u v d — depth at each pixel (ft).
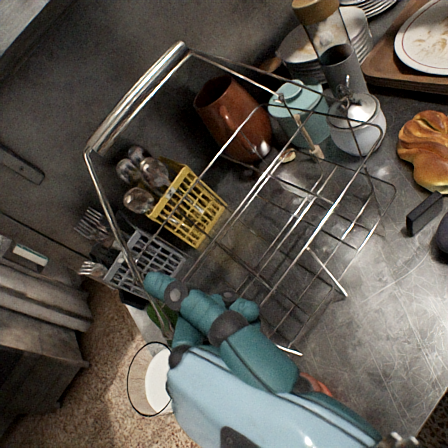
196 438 0.372
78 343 7.106
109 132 0.697
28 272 6.443
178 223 1.826
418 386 0.891
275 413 0.294
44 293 6.518
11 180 1.519
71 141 1.648
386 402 0.924
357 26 1.669
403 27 1.583
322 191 1.562
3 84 1.312
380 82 1.561
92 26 1.451
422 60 1.393
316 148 1.621
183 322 0.449
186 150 2.147
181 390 0.355
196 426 0.357
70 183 1.742
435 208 1.080
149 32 1.645
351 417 0.288
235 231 1.798
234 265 1.674
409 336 0.988
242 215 1.829
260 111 1.760
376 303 1.125
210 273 1.750
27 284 6.276
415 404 0.870
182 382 0.355
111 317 6.787
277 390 0.318
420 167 1.172
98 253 2.042
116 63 1.616
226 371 0.347
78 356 6.132
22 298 5.808
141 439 4.602
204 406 0.331
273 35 2.164
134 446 4.604
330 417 0.285
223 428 0.311
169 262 2.009
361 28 1.630
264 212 1.736
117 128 0.705
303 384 0.333
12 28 0.709
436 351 0.909
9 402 5.269
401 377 0.936
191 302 0.421
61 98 1.517
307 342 1.219
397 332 1.021
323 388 0.961
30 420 6.769
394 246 1.190
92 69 1.551
